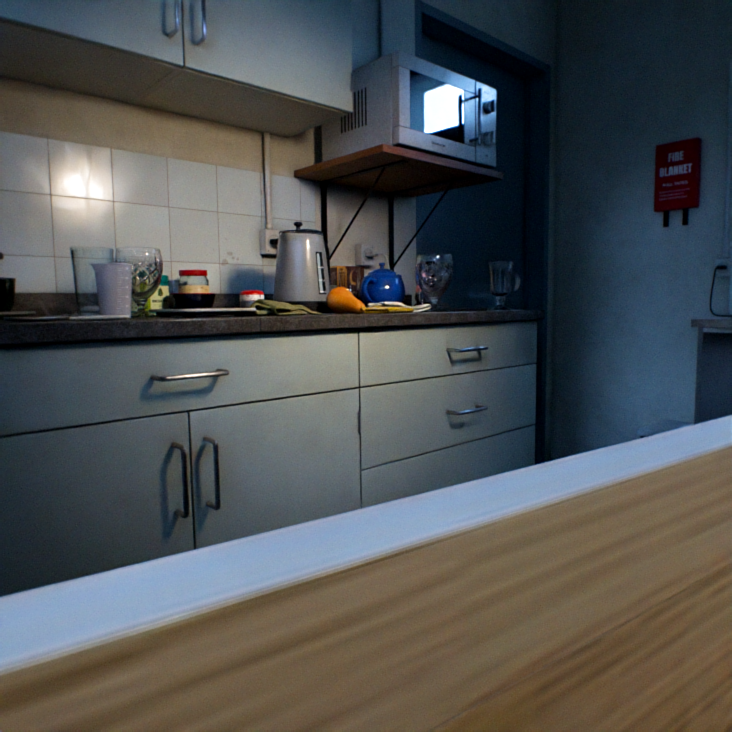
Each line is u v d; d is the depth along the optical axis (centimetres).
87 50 121.6
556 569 14.4
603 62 274.7
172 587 10.0
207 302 145.9
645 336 270.5
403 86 164.2
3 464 89.5
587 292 289.8
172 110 160.1
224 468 115.4
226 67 137.9
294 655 10.3
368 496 142.5
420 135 170.1
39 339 90.0
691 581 18.6
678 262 257.4
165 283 147.6
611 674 16.8
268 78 145.7
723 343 224.0
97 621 8.9
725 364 227.3
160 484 106.7
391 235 221.4
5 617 9.1
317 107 159.6
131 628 8.7
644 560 16.8
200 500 112.3
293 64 150.3
